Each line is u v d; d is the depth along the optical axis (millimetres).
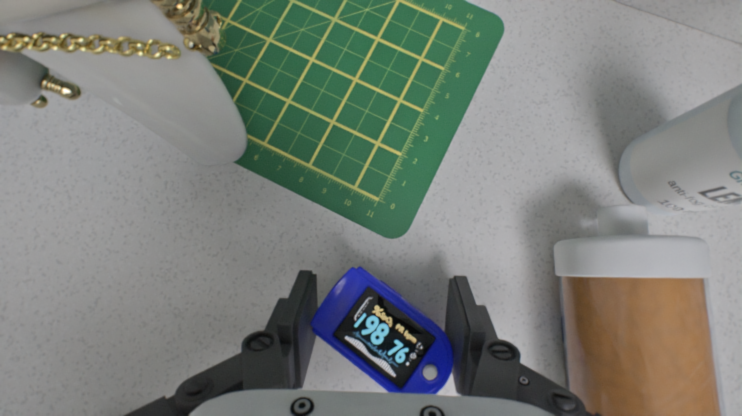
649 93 206
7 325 188
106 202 198
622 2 213
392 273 192
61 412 182
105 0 58
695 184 154
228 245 194
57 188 199
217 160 175
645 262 140
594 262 149
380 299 159
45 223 196
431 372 153
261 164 198
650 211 191
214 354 186
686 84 207
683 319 138
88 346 187
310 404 99
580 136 203
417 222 196
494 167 200
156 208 197
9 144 203
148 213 197
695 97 206
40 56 101
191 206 197
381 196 195
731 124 133
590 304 152
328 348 186
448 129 201
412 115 202
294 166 198
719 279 191
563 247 163
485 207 197
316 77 206
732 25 201
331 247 194
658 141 169
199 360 185
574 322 159
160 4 65
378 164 198
